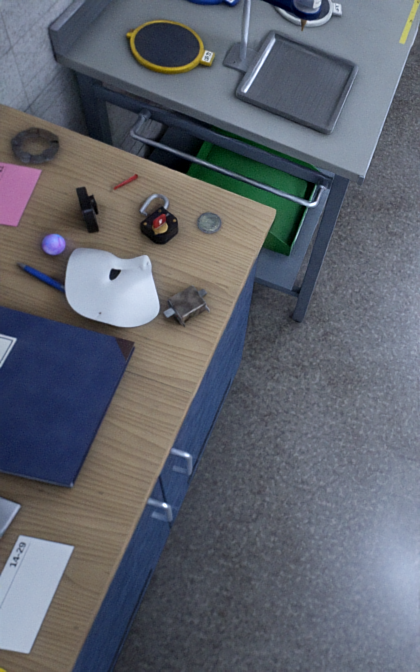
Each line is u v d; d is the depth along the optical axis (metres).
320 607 1.750
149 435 0.987
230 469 1.863
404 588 1.843
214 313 1.124
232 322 1.381
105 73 1.374
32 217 1.111
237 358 1.792
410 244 2.503
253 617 1.689
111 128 1.793
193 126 1.474
